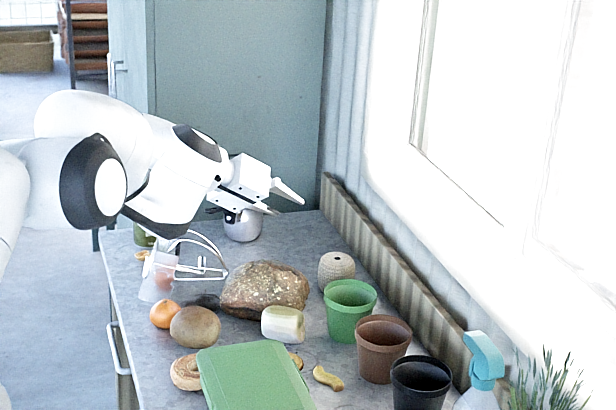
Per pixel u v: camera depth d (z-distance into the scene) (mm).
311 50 2108
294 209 2281
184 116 2077
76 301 3361
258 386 1376
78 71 5859
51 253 3677
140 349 1612
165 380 1534
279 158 2204
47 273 3532
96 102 1139
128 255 1919
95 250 3706
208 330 1583
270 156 2194
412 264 1797
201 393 1508
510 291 1435
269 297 1686
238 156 1593
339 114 2070
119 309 1727
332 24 2103
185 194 1424
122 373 1676
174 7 1961
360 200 1999
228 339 1655
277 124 2163
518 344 1392
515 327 1396
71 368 2988
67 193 1021
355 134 2002
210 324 1589
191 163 1414
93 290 3437
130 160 1205
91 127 1118
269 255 1952
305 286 1741
